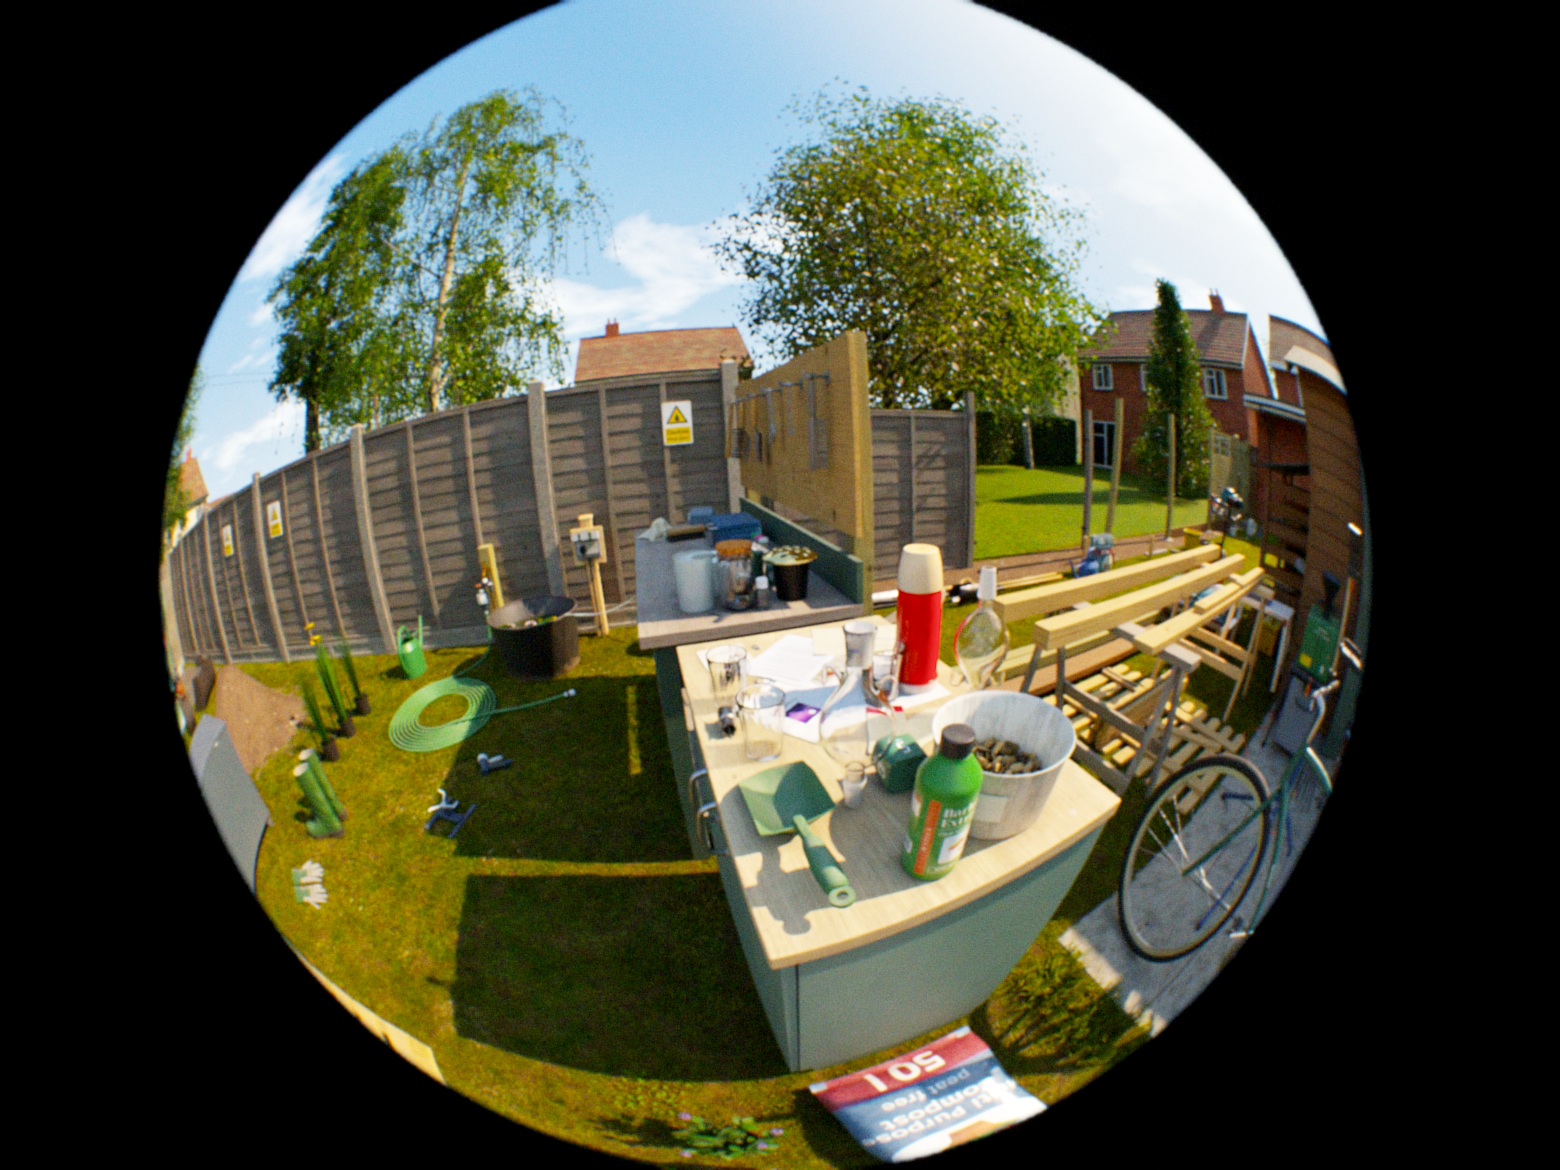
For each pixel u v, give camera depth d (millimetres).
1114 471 4433
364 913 839
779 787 640
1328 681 464
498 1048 534
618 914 1214
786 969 399
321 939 492
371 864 1111
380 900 954
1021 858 451
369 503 2818
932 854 436
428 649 3218
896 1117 354
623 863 1446
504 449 3066
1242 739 1340
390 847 1257
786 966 397
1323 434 812
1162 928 701
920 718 780
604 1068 596
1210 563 2961
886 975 464
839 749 531
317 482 2588
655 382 3217
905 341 6873
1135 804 1343
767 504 3915
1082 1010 565
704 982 974
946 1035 687
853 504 1288
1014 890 478
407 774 1748
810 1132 381
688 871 1424
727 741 764
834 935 395
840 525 1394
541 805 1710
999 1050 558
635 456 3335
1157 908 805
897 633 863
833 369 1273
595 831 1587
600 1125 312
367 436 2668
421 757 1903
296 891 636
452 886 1177
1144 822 952
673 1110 468
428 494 2966
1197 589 1548
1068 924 938
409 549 3016
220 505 2028
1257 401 5314
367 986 449
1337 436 606
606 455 3263
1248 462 6013
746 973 1011
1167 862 979
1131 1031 277
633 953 1063
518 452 3100
